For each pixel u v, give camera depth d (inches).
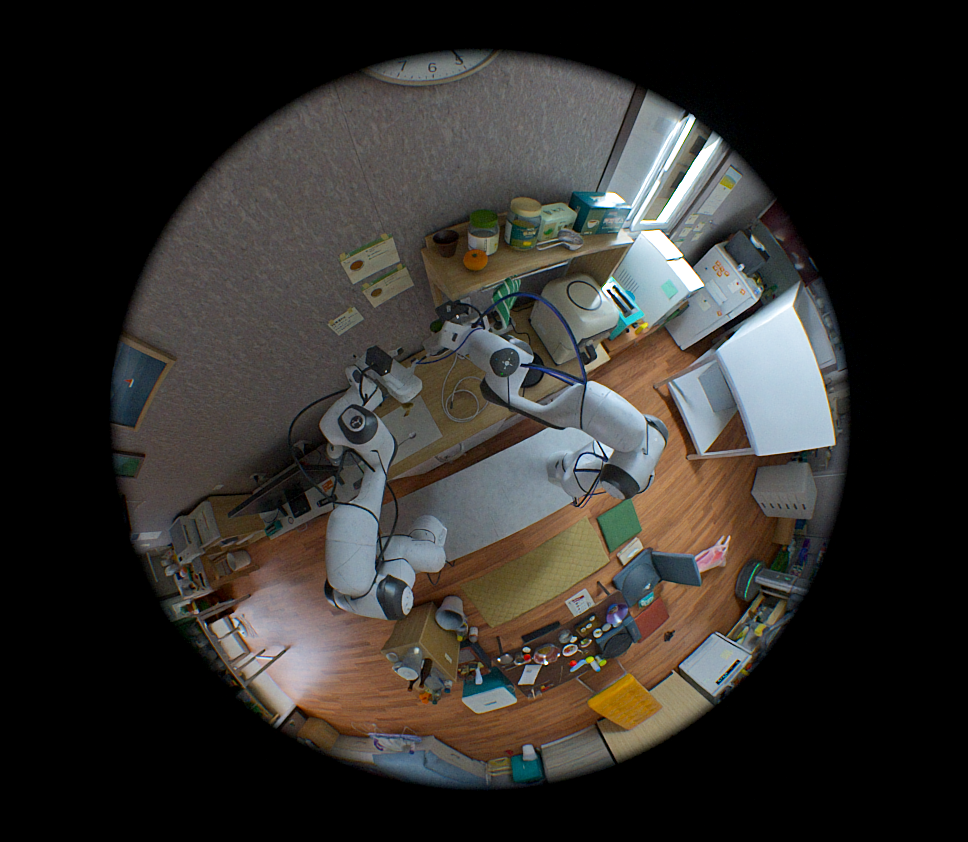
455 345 23.17
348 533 15.40
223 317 13.82
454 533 42.69
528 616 63.31
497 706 44.01
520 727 49.60
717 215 31.05
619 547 67.55
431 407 41.03
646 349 80.49
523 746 44.63
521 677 46.95
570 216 19.98
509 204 21.16
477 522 43.13
